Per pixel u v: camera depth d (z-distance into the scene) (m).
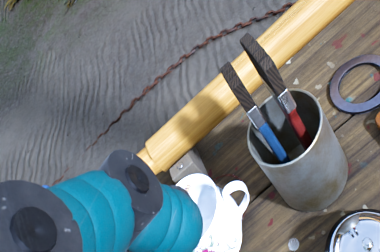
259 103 0.685
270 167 0.485
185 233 0.079
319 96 0.626
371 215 0.447
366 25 0.644
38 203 0.054
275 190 0.588
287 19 0.606
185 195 0.084
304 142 0.512
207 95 0.622
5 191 0.052
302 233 0.537
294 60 0.689
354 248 0.431
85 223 0.058
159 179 0.727
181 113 0.634
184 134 0.626
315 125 0.561
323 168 0.493
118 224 0.064
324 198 0.522
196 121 0.623
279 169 0.481
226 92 0.615
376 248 0.423
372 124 0.558
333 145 0.502
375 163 0.530
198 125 0.626
